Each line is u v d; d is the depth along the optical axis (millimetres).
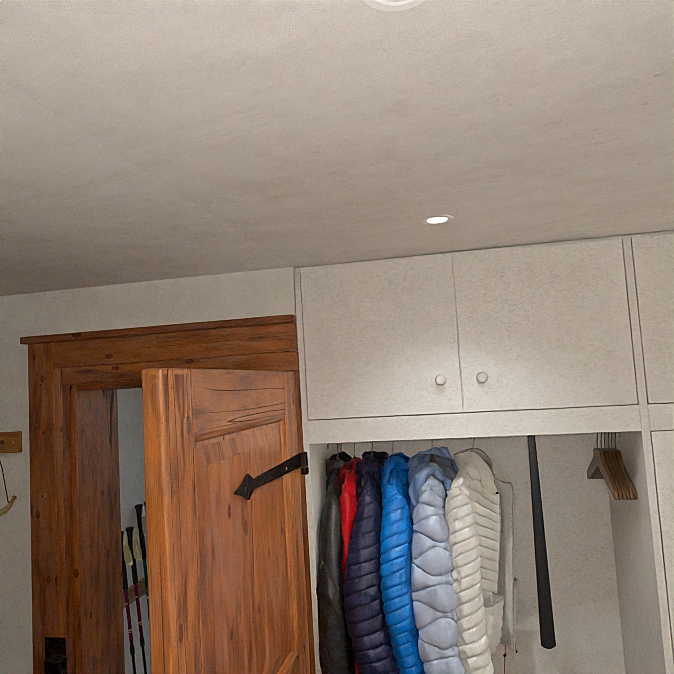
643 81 880
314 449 2105
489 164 1189
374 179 1237
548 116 981
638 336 1848
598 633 2309
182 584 1146
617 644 2292
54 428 2223
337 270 2059
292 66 781
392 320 2008
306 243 1761
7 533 2250
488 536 2088
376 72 809
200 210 1378
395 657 1916
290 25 692
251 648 1476
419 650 1871
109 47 714
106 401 2457
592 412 1860
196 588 1201
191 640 1165
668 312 1835
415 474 2063
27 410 2269
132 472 3322
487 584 2067
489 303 1947
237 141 1007
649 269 1855
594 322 1877
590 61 813
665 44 781
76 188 1186
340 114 929
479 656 1826
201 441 1306
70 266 1879
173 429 1157
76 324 2251
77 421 2264
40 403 2240
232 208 1378
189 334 2136
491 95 895
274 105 886
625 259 1871
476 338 1947
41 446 2227
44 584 2185
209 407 1328
